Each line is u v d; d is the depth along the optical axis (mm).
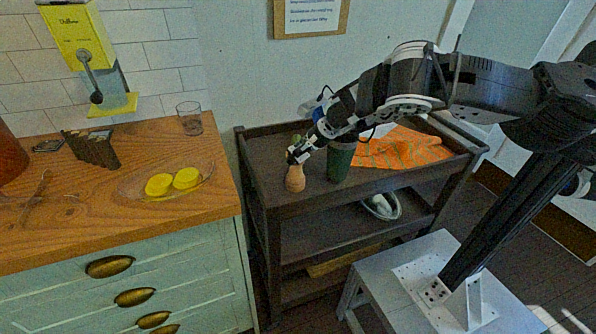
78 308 663
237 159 1085
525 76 332
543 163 503
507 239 627
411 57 328
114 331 784
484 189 1945
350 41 935
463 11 1001
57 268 560
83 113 772
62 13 535
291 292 1137
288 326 1216
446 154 907
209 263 738
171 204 570
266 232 722
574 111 325
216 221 631
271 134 993
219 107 917
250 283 875
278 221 691
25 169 649
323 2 808
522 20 1650
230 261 754
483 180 1936
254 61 861
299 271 1212
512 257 1512
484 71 322
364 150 910
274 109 999
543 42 1576
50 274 563
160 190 578
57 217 537
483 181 1938
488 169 1884
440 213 1026
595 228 1401
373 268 935
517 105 331
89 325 710
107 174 641
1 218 533
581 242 1468
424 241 1026
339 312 1211
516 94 331
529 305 1306
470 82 380
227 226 655
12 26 609
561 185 516
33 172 642
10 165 607
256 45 832
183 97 844
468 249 702
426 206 1103
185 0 691
